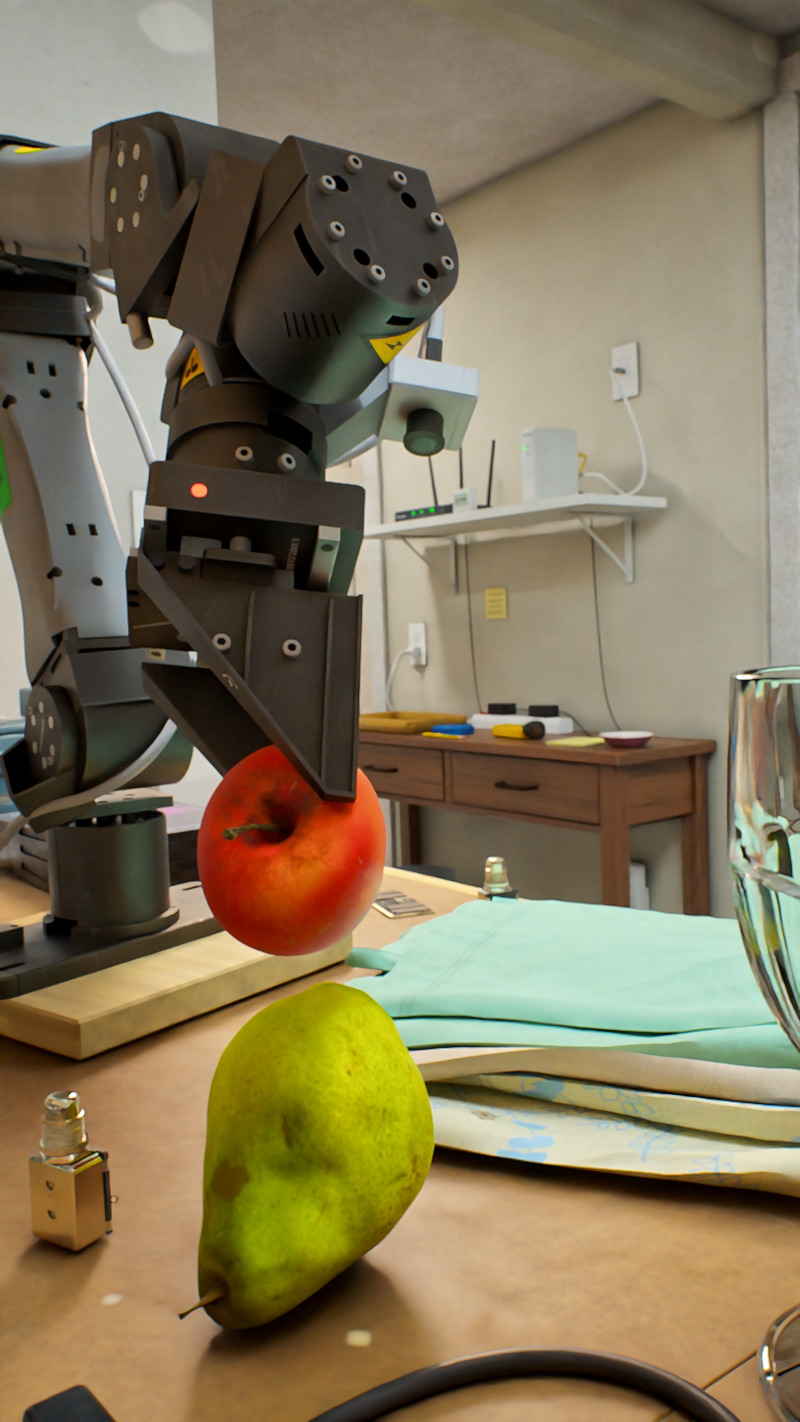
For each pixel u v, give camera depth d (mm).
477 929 576
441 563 3088
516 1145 377
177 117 439
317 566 391
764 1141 380
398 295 375
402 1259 328
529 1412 262
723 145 2309
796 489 2215
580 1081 408
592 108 2444
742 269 2295
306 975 601
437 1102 404
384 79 2282
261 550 392
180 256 432
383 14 2040
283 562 399
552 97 2386
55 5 1341
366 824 362
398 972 525
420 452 466
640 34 1950
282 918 352
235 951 581
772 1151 352
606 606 2639
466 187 2860
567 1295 307
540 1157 371
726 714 2401
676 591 2480
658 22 1977
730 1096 387
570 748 2356
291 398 425
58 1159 336
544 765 2409
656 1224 342
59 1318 305
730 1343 285
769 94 2174
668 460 2472
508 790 2502
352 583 4224
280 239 379
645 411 2511
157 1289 317
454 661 3074
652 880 2590
